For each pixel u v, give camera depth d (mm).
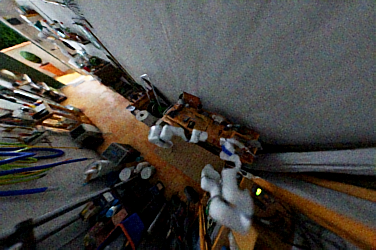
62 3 876
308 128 567
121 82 2420
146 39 711
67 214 847
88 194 1098
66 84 3355
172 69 848
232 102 762
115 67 1758
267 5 286
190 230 1134
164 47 673
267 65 414
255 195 647
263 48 374
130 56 1104
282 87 455
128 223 738
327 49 291
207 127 963
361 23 231
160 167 1599
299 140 695
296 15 272
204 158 968
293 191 716
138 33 706
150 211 1041
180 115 1114
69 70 3935
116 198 943
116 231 751
